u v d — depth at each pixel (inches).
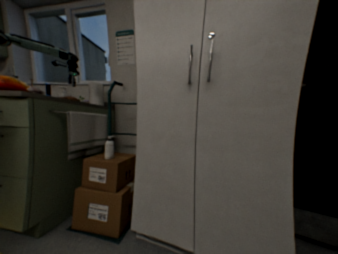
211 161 23.38
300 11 19.56
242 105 21.57
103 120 43.17
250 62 21.15
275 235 21.27
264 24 20.64
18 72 65.66
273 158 20.72
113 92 50.93
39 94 30.68
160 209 26.91
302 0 19.50
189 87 24.10
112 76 50.66
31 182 30.64
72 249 30.15
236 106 21.83
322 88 32.91
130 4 46.82
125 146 50.35
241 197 22.26
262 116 20.86
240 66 21.54
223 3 22.16
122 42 48.45
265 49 20.61
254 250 22.19
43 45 32.14
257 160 21.31
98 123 41.57
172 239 26.30
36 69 69.31
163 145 26.24
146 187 27.78
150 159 27.30
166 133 25.93
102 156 36.63
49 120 32.34
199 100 23.60
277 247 21.30
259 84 20.87
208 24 22.86
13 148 30.86
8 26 63.95
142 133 27.69
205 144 23.57
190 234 25.17
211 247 24.13
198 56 23.45
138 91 27.54
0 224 32.31
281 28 20.10
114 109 50.85
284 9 20.01
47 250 30.43
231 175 22.51
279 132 20.37
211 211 23.82
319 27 32.94
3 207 32.02
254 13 20.98
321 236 34.24
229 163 22.50
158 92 26.12
